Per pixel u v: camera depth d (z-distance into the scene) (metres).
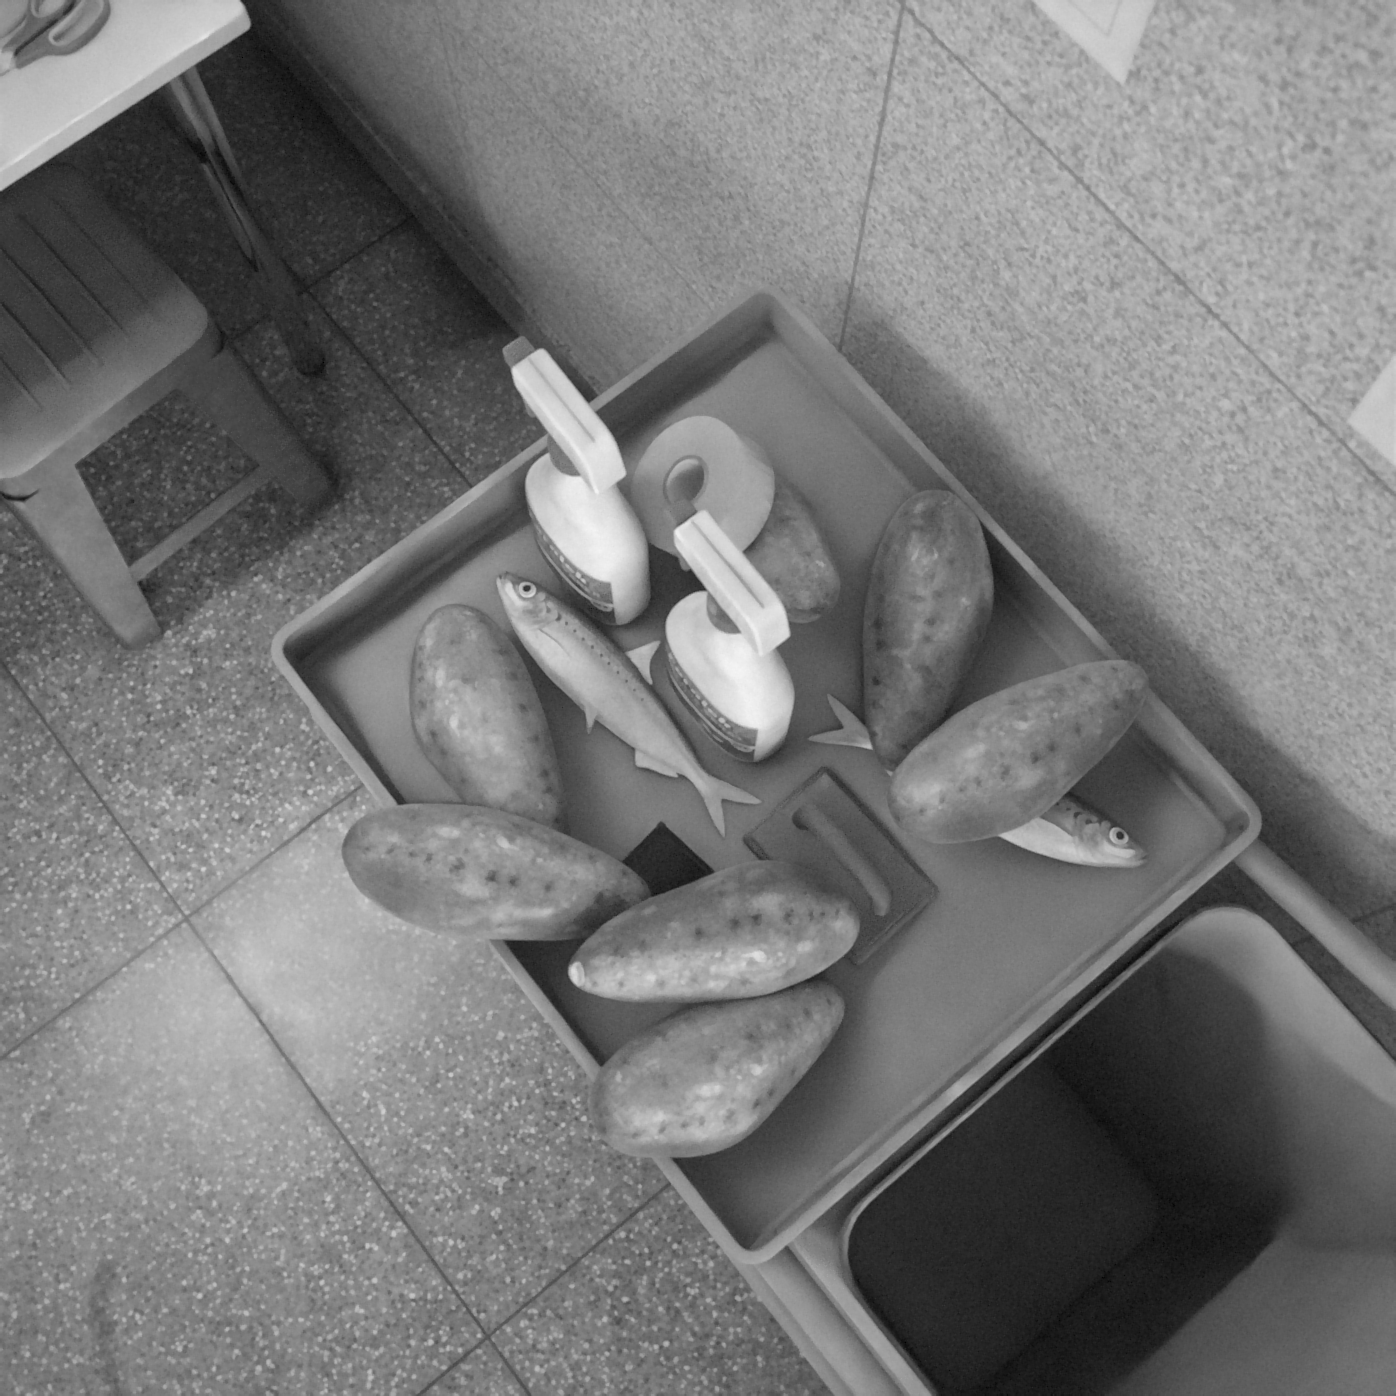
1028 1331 1.731
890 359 1.327
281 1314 1.905
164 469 2.205
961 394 1.260
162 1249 1.926
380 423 2.222
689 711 1.204
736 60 1.214
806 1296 1.061
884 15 1.010
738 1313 1.902
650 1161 1.950
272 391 2.236
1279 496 0.990
